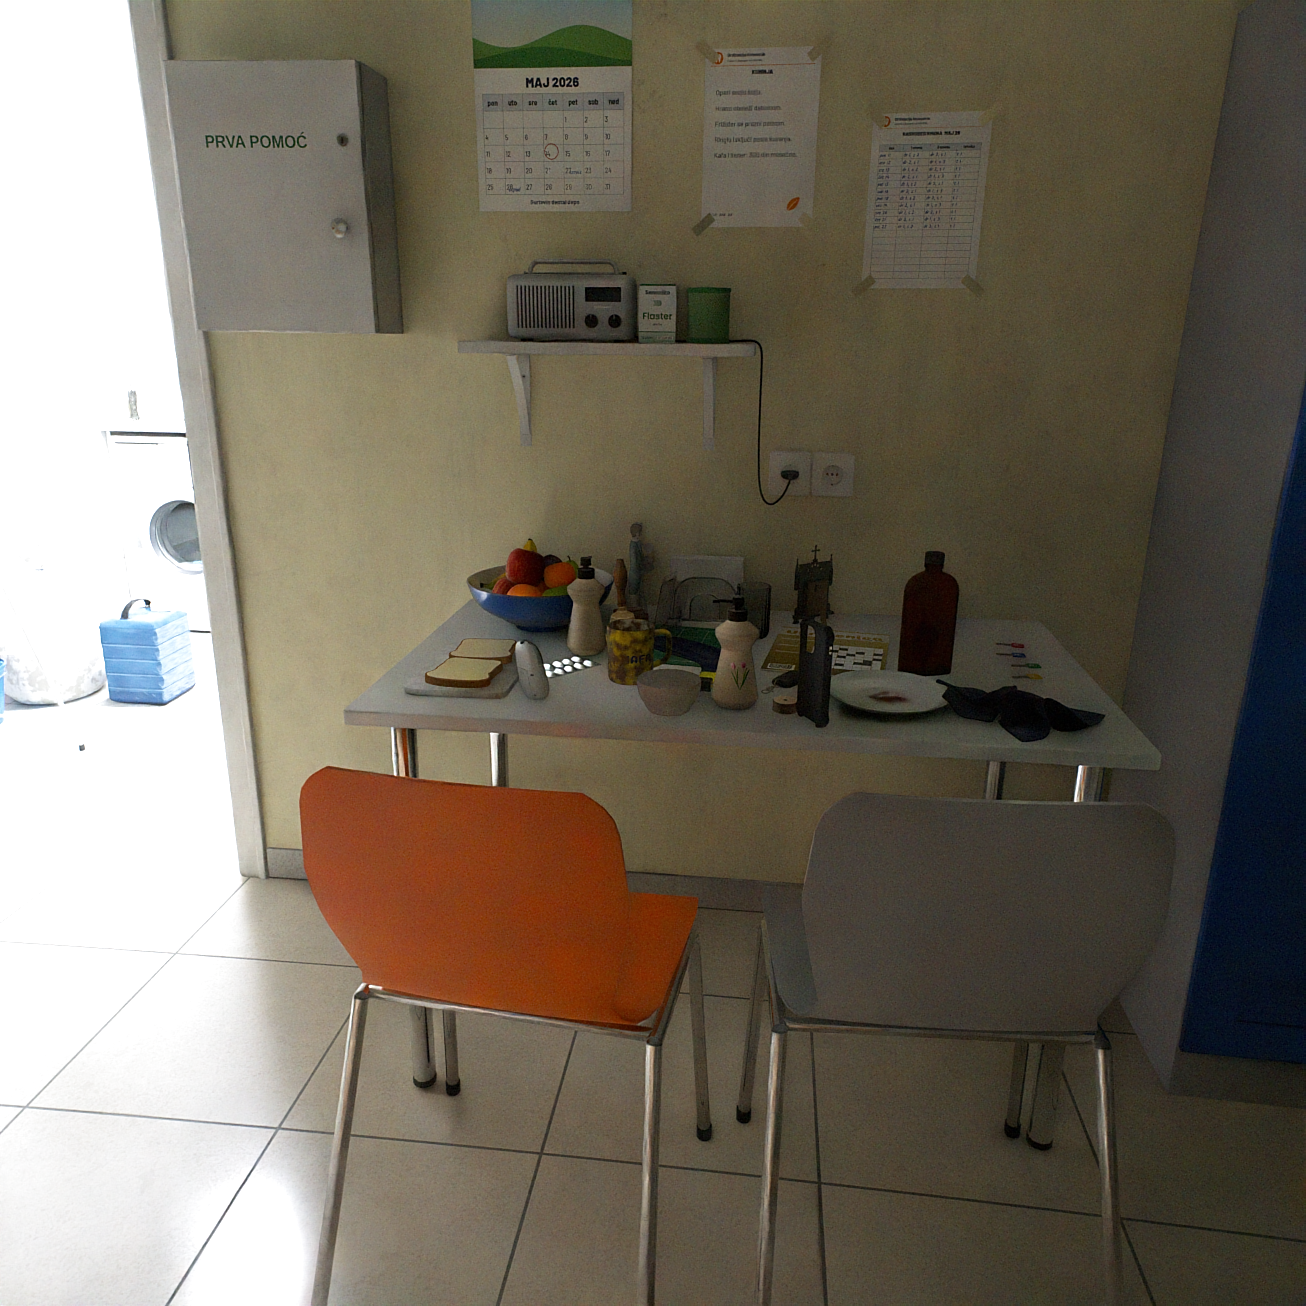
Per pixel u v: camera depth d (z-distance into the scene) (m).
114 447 4.287
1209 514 1.764
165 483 4.313
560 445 2.134
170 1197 1.610
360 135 1.866
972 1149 1.712
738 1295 1.453
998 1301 1.451
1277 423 1.547
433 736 2.367
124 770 3.126
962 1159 1.691
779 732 1.508
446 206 2.025
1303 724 1.607
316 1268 1.398
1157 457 2.000
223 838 2.716
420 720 1.569
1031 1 1.811
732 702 1.584
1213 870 1.695
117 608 4.422
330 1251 1.396
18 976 2.147
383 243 1.983
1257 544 1.589
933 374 2.005
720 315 1.896
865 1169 1.668
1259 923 1.711
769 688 1.678
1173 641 1.890
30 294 3.853
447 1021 1.751
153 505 4.295
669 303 1.916
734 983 2.129
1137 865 1.113
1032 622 2.093
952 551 2.100
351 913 1.233
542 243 2.023
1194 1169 1.683
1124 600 2.087
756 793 2.310
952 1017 1.251
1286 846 1.667
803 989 1.374
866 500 2.091
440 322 2.092
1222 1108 1.814
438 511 2.208
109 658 3.614
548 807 1.101
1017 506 2.058
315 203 1.910
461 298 2.073
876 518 2.099
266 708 2.398
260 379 2.172
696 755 2.300
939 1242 1.540
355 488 2.216
